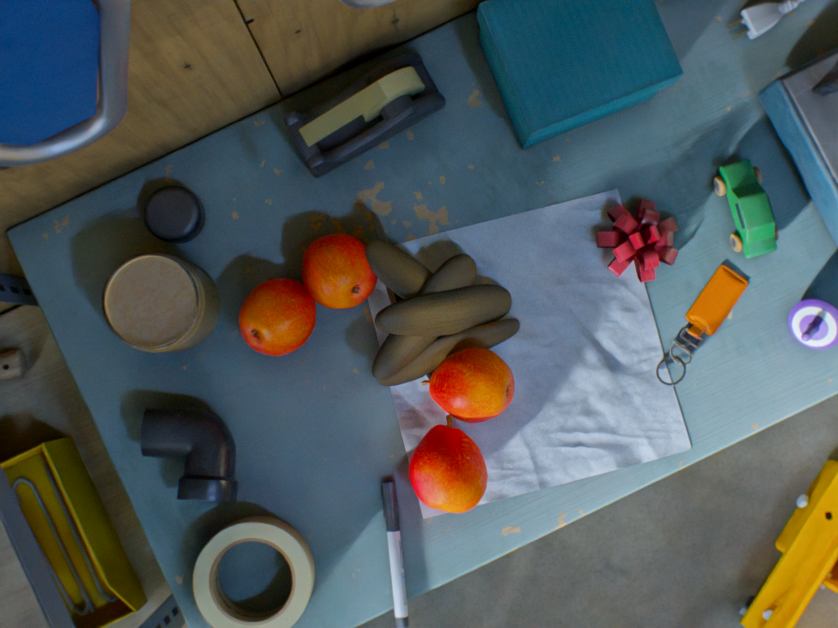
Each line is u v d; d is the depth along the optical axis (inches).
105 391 37.84
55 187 36.24
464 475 34.97
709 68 38.44
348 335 37.94
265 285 35.63
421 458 35.47
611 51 34.71
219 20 28.72
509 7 34.79
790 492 71.27
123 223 38.15
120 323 34.73
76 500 47.32
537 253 38.06
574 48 34.72
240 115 38.12
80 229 38.14
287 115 36.15
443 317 36.04
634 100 37.08
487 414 35.48
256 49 32.26
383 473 37.70
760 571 71.00
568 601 70.90
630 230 36.82
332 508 37.63
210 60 31.35
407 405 37.79
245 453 37.73
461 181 38.23
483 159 38.27
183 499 35.55
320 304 38.00
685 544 71.09
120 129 33.57
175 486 37.67
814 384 37.86
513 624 70.82
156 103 32.79
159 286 34.82
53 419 50.67
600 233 37.45
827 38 38.49
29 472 50.39
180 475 37.69
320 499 37.65
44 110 24.27
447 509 35.34
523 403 37.79
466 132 38.32
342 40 35.25
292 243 38.11
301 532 37.59
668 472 37.71
